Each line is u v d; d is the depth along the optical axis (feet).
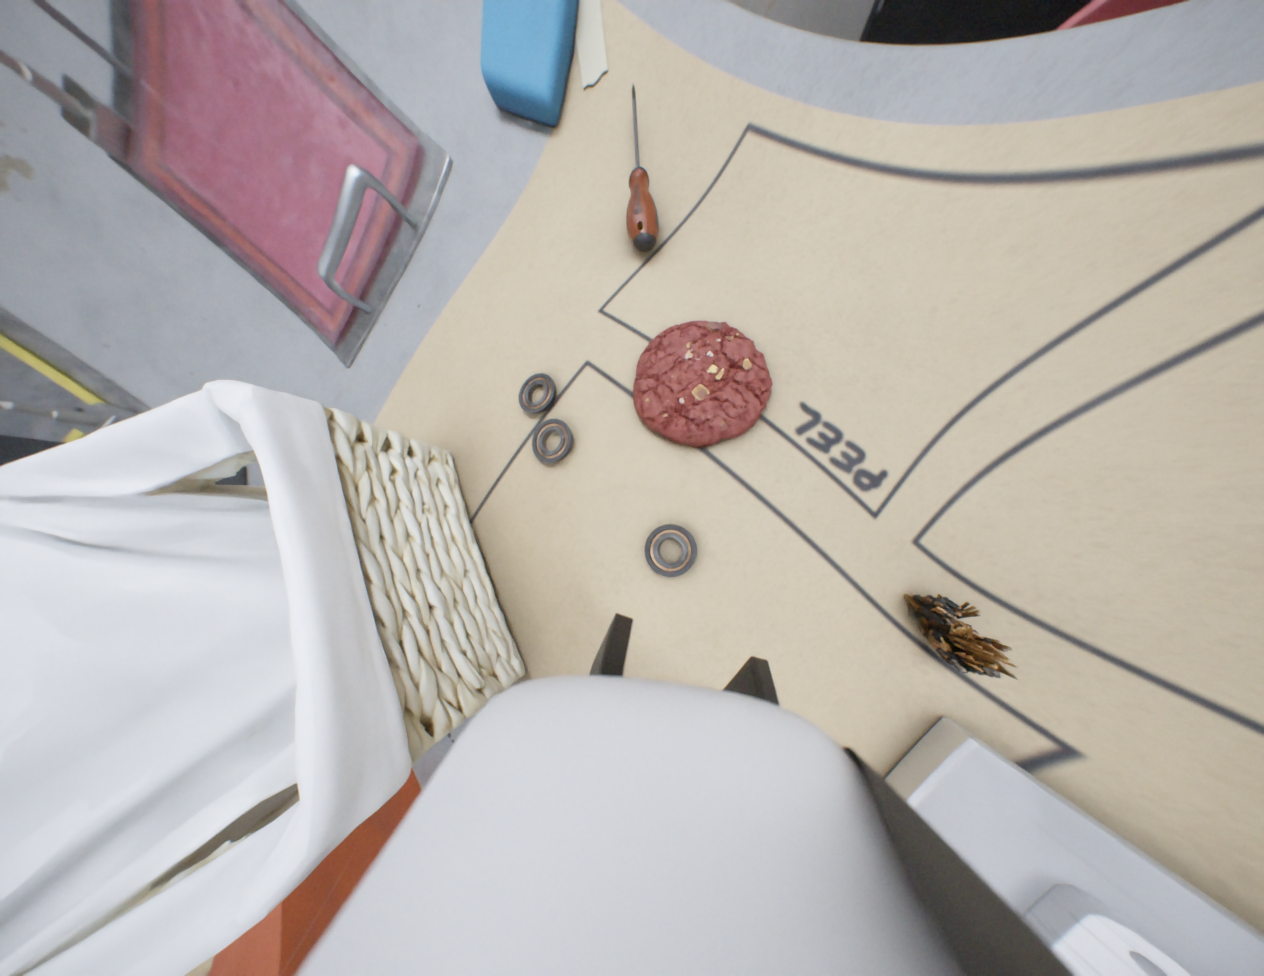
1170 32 0.557
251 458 0.605
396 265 1.086
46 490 0.569
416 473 0.752
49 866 0.519
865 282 0.617
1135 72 0.559
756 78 0.719
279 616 0.658
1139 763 0.501
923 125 0.614
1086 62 0.573
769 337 0.679
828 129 0.661
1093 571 0.508
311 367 1.242
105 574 0.596
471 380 0.925
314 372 1.235
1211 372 0.504
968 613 0.494
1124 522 0.505
